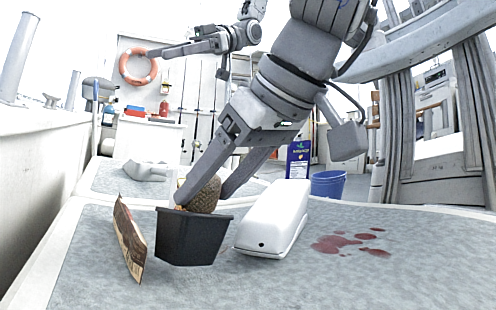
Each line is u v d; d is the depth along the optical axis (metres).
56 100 0.806
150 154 1.374
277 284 0.075
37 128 0.370
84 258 0.135
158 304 0.070
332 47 0.143
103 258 0.144
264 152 0.185
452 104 0.677
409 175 0.204
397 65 0.321
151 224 0.265
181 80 3.292
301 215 0.184
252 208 0.198
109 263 0.135
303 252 0.121
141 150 1.379
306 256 0.110
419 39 0.250
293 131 0.170
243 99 0.168
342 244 0.101
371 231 0.094
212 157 0.168
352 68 0.400
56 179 0.615
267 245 0.134
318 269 0.075
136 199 0.384
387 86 0.416
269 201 0.200
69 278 0.090
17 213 0.283
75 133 0.927
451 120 0.615
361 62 0.382
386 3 0.495
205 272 0.125
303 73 0.148
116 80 3.132
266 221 0.160
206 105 3.157
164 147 1.413
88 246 0.165
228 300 0.068
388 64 0.316
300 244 0.144
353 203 0.209
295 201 0.183
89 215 0.262
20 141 0.347
